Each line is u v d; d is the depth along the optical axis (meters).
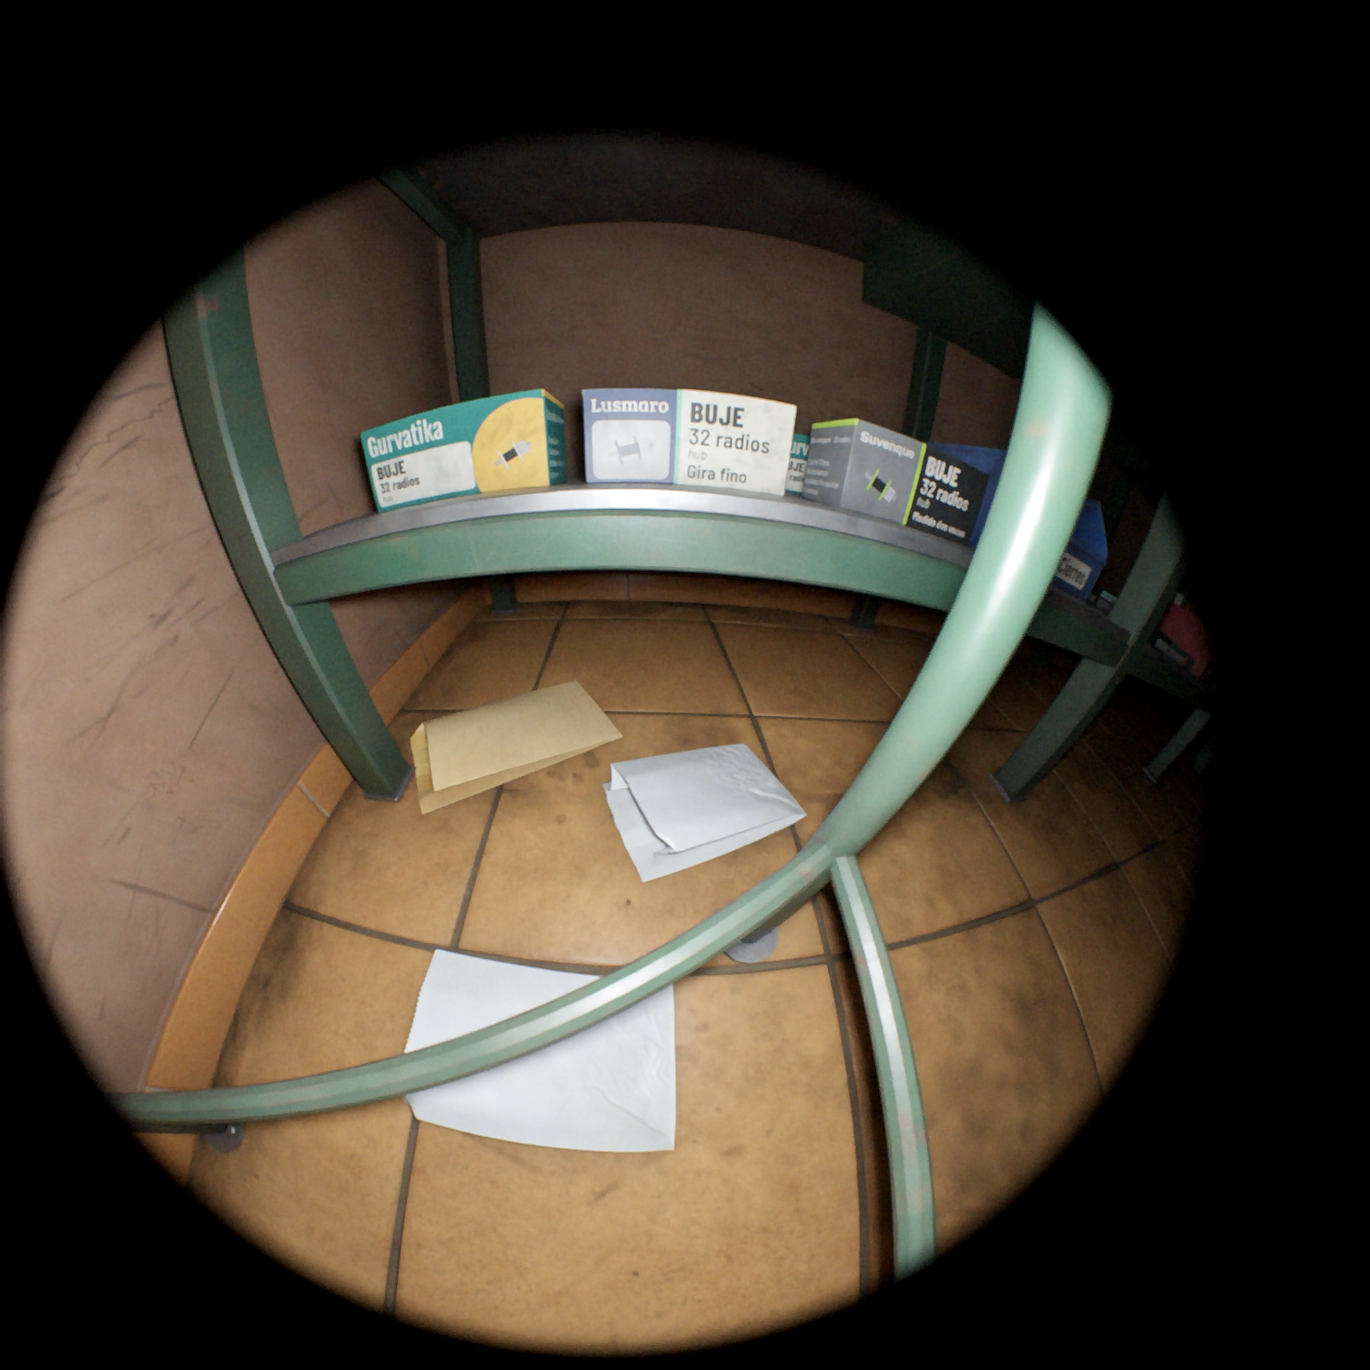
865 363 0.373
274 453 0.151
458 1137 0.147
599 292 0.353
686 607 0.791
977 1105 0.109
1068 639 0.162
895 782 0.107
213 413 0.093
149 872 0.133
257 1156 0.090
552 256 0.296
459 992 0.201
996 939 0.209
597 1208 0.115
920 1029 0.175
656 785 0.342
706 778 0.361
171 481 0.116
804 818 0.351
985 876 0.262
